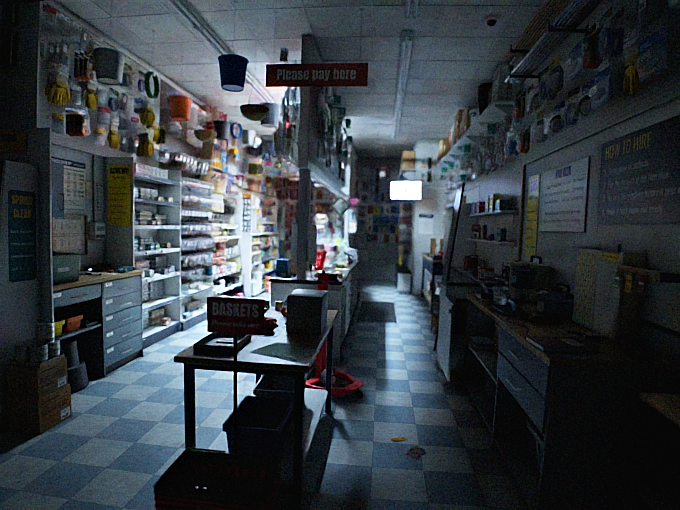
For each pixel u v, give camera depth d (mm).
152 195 4882
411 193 8693
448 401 3439
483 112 4422
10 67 2864
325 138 4571
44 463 2304
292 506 2068
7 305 2677
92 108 3770
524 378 2133
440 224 8805
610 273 2181
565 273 3024
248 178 8266
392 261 11306
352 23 3824
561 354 1866
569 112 2696
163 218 5156
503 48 4205
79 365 3390
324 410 3201
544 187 3456
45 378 2673
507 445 2565
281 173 9230
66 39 3244
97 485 2144
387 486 2260
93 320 3648
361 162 11198
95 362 3692
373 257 11352
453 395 3568
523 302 3258
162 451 2524
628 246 2227
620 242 2309
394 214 11208
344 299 4910
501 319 2601
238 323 1838
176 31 4040
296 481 1969
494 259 4932
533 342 2019
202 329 5540
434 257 7072
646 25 1755
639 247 2125
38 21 2816
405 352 4800
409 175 8961
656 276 1729
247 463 1855
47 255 2937
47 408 2682
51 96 3222
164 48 4452
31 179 2836
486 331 3651
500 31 3834
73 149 3776
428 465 2477
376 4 3470
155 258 5016
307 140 4142
